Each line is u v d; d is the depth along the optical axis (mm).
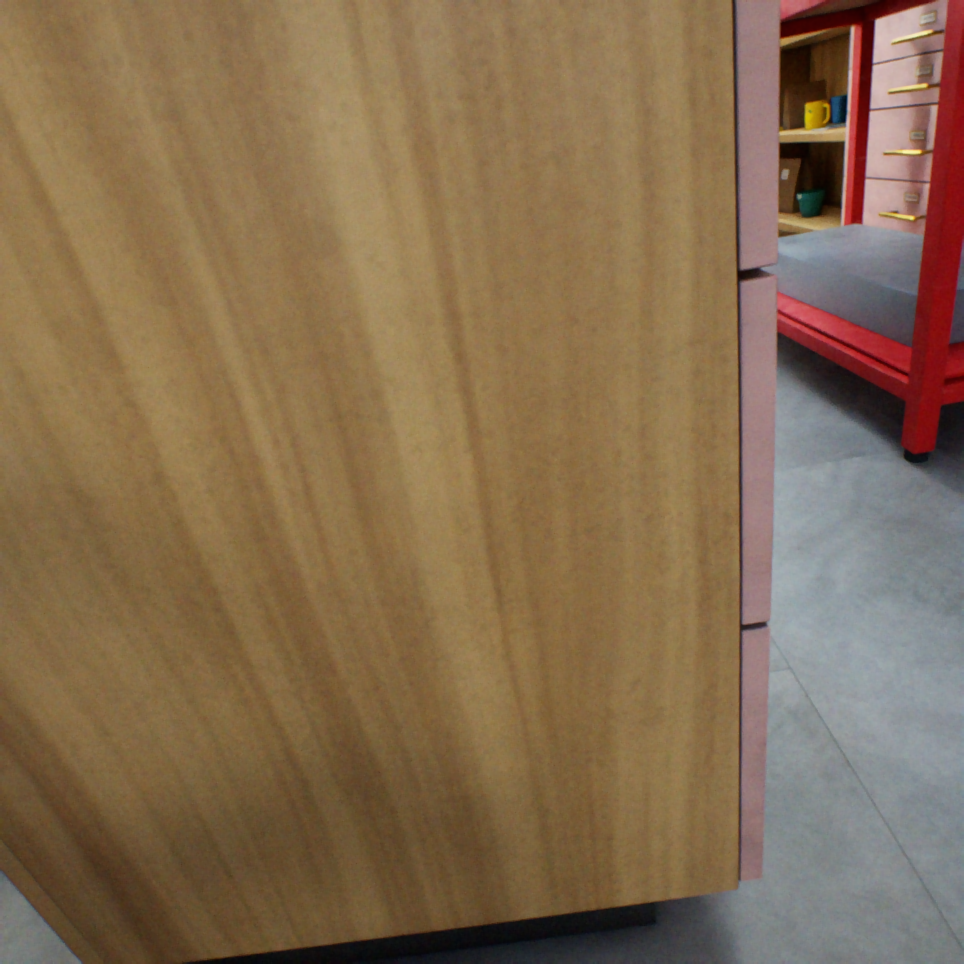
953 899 526
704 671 380
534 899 479
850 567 907
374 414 302
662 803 433
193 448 308
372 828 437
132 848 441
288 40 235
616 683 382
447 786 420
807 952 513
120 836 435
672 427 309
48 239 263
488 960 551
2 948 636
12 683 371
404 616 356
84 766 404
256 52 236
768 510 334
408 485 320
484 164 255
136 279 272
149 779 410
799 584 896
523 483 321
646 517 331
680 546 340
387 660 370
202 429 303
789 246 1659
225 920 482
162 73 238
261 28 233
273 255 269
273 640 361
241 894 468
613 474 320
